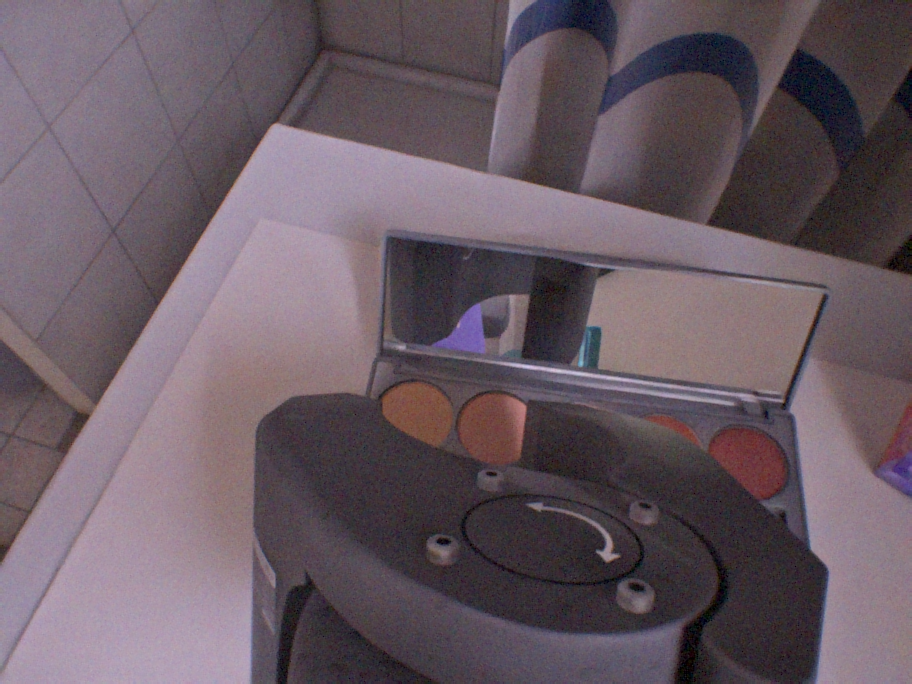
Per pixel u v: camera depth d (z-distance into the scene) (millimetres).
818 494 223
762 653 69
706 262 272
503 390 227
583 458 147
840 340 255
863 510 221
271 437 116
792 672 66
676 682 76
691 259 272
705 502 104
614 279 217
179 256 1198
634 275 215
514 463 214
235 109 1250
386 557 80
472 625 72
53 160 855
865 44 314
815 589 82
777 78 283
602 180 405
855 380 245
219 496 216
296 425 123
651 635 71
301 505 96
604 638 69
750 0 326
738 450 220
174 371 238
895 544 215
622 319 223
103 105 916
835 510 220
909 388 244
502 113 395
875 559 213
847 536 216
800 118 364
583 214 282
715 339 223
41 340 919
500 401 225
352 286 258
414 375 229
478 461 112
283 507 104
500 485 102
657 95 374
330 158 294
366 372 240
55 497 216
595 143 365
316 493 95
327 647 81
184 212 1177
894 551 214
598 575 81
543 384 235
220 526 212
